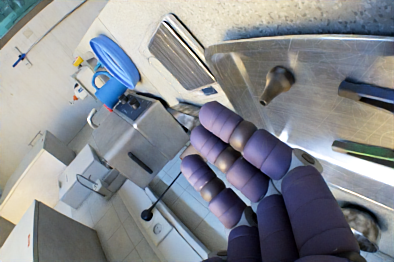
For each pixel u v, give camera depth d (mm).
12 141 1592
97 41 435
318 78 151
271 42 125
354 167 197
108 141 540
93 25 453
